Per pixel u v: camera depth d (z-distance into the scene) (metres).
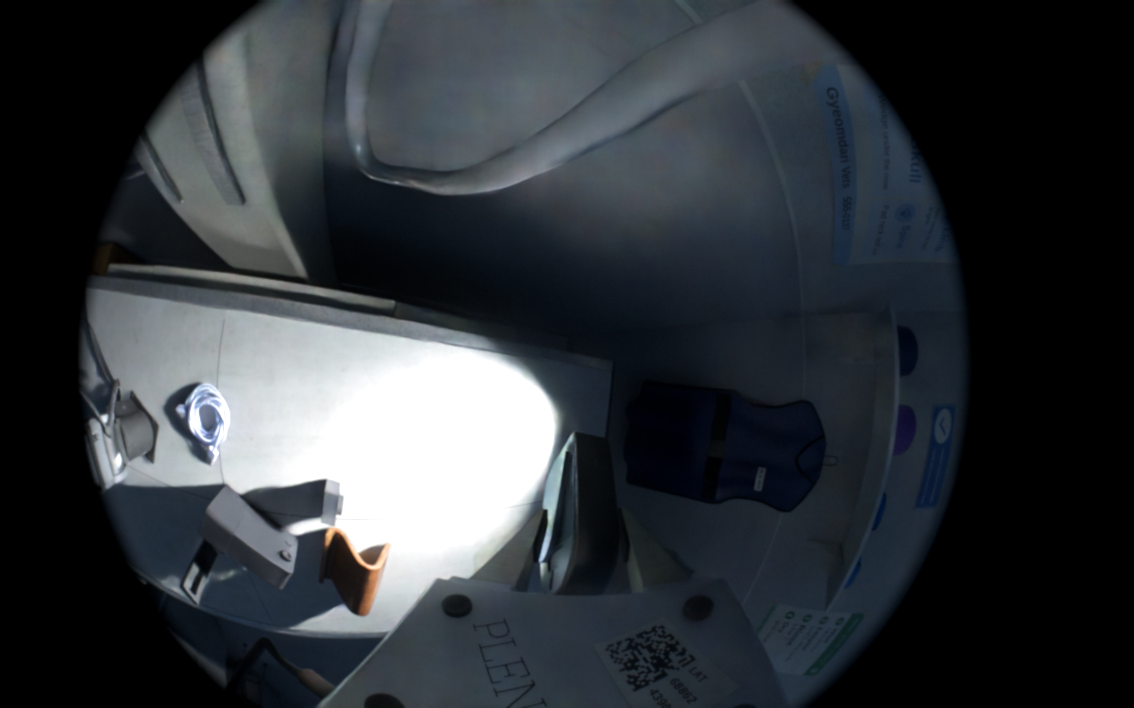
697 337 0.972
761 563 0.545
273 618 0.177
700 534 0.795
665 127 0.208
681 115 0.183
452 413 0.417
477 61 0.153
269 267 0.308
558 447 0.539
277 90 0.065
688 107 0.168
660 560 0.067
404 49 0.124
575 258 0.607
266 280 0.293
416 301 1.106
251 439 0.238
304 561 0.255
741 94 0.119
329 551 0.277
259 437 0.246
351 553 0.264
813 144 0.118
